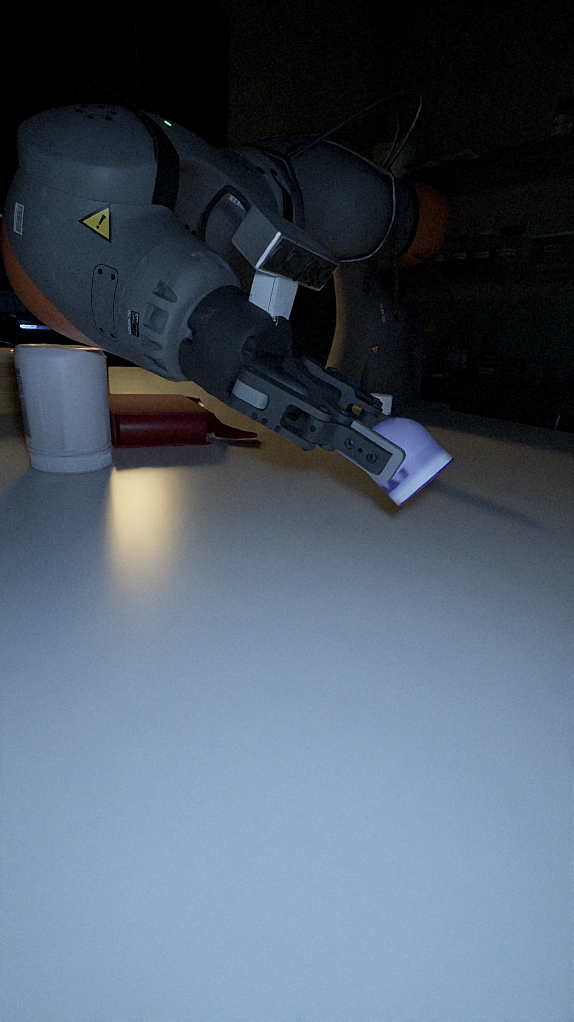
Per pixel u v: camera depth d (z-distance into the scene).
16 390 0.709
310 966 0.112
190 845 0.136
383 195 0.585
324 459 0.578
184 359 0.318
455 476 0.542
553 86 1.778
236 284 0.336
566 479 0.562
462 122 2.062
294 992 0.107
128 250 0.304
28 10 4.118
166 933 0.116
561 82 1.756
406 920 0.122
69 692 0.189
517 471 0.583
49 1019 0.100
